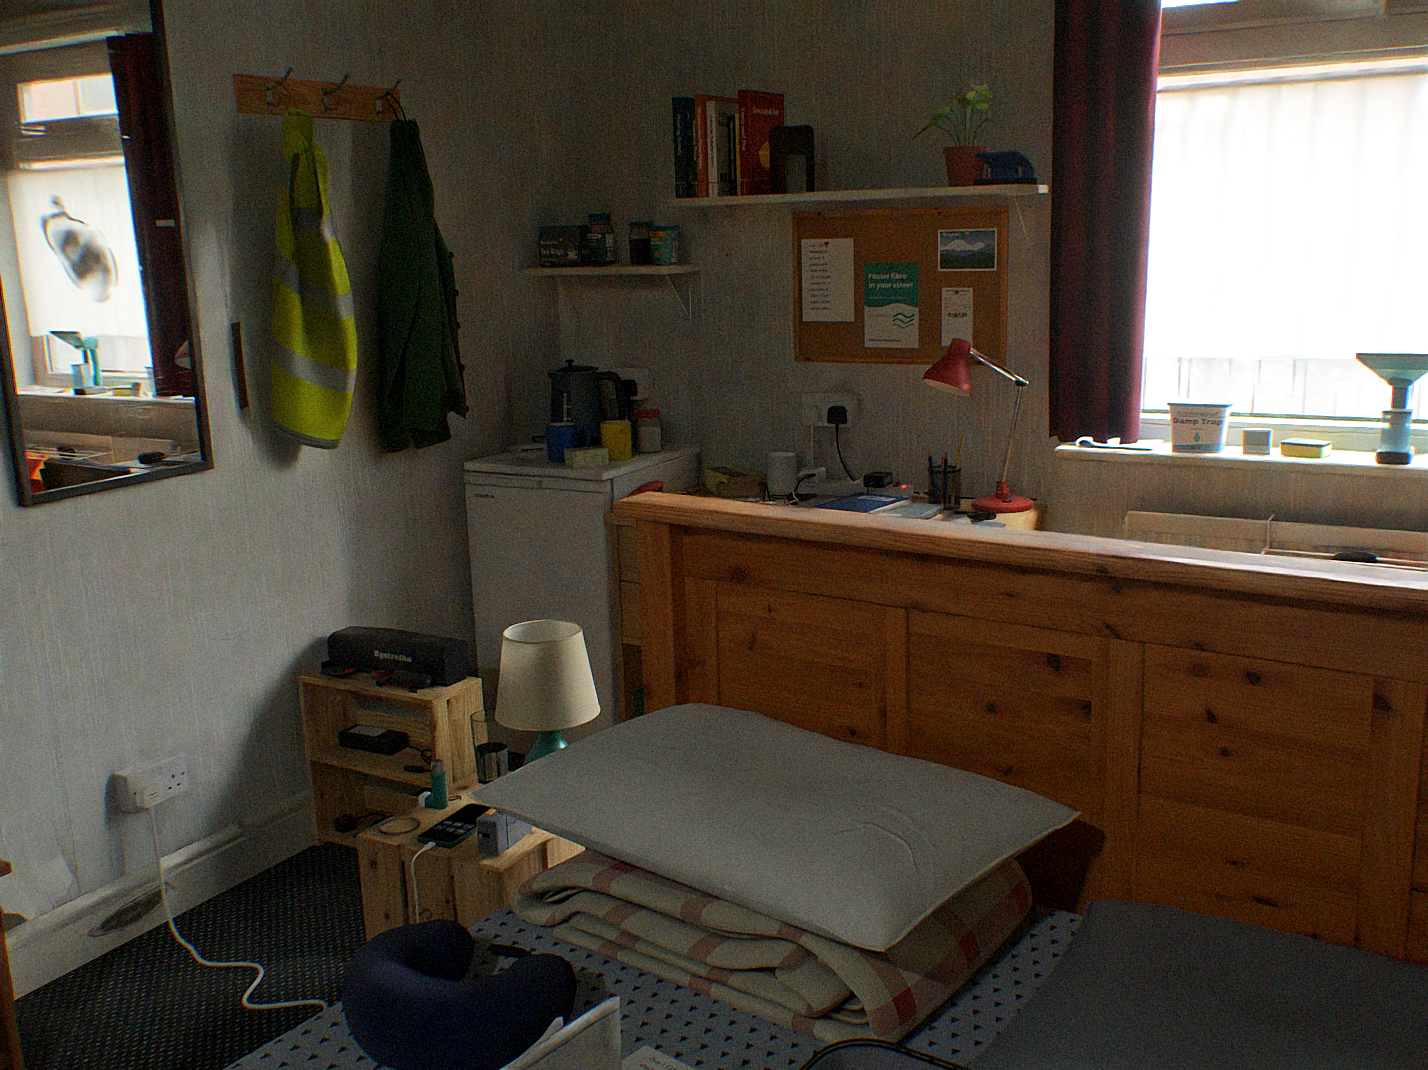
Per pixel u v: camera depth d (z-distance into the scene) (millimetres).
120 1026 2631
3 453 2636
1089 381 3316
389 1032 1594
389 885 2417
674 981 1794
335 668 3274
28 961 2752
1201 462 3212
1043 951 1860
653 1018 1731
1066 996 1571
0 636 2662
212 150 2986
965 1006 1736
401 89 3455
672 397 3952
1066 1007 1549
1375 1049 1439
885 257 3536
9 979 2393
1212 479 3256
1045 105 3270
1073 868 2014
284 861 3305
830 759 1945
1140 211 3092
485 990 1609
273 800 3292
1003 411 3475
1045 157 3295
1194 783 1884
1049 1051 1499
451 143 3627
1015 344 3424
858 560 2109
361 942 2916
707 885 1700
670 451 3783
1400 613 1683
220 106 2994
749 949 1724
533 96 3899
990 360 3285
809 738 2008
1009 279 3399
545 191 3982
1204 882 1904
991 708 2039
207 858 3115
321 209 3138
